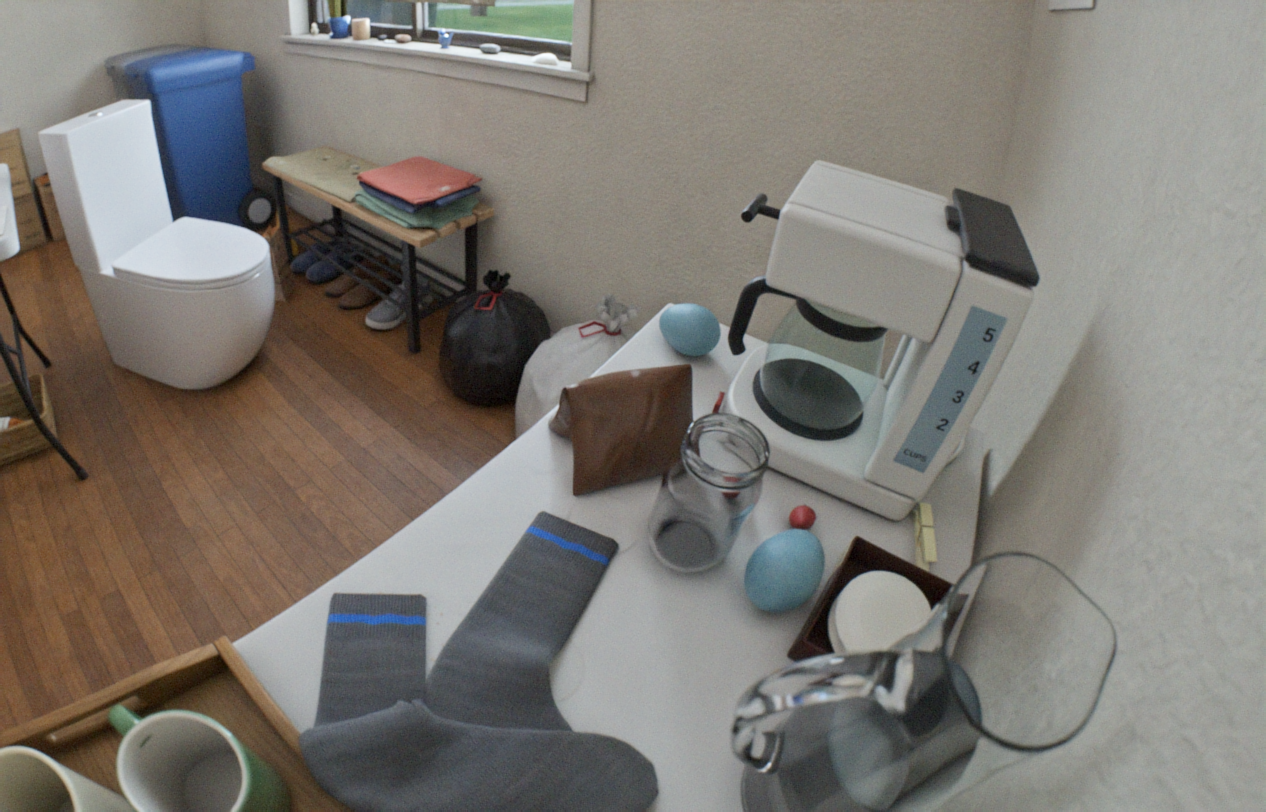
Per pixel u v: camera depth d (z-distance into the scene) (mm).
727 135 1174
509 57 1585
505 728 252
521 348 1495
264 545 1116
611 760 223
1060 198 409
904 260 315
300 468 1343
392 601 340
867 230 337
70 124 1378
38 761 135
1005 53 680
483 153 1755
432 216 1655
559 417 483
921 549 316
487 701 270
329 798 202
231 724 240
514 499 437
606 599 345
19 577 888
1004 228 308
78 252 1477
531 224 1702
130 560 1019
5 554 933
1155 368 143
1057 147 444
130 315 1511
